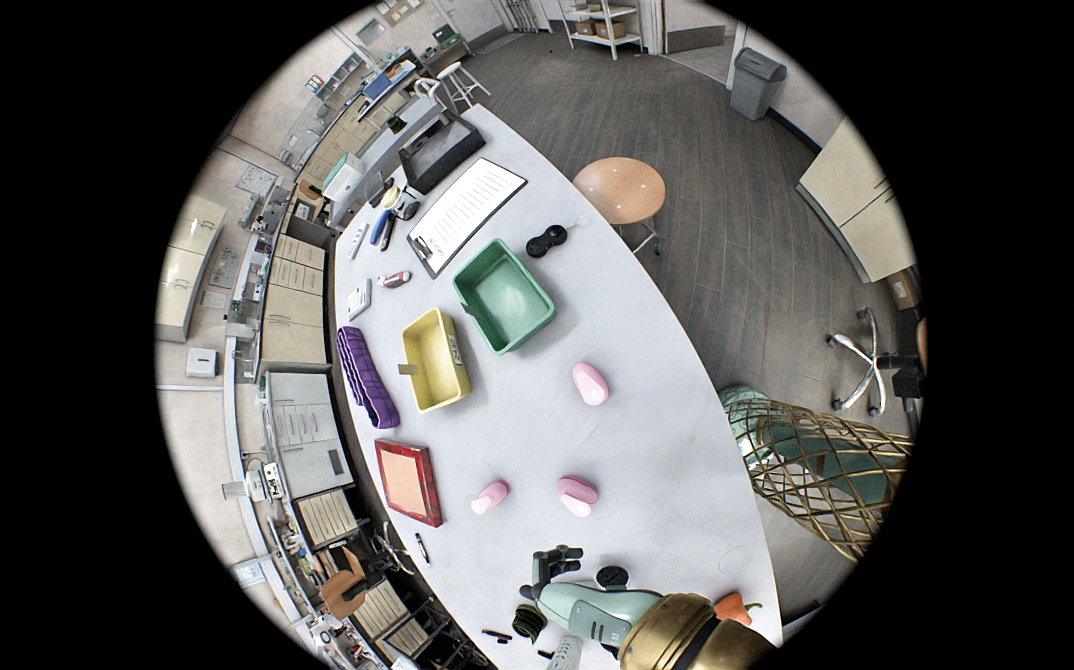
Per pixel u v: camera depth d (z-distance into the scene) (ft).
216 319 3.726
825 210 2.020
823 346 2.320
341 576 2.758
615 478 1.111
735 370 2.969
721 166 3.129
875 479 0.468
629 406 1.133
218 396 3.284
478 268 1.427
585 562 1.089
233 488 2.373
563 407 1.250
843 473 0.592
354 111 7.121
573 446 1.209
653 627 0.188
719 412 0.964
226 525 1.913
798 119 1.938
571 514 1.164
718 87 3.006
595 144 4.132
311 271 7.153
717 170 3.165
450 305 1.585
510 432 1.341
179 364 2.171
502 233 1.497
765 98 2.040
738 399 2.462
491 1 4.597
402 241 1.912
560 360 1.281
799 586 1.574
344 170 2.153
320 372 6.805
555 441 1.246
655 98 3.666
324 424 5.713
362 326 2.013
